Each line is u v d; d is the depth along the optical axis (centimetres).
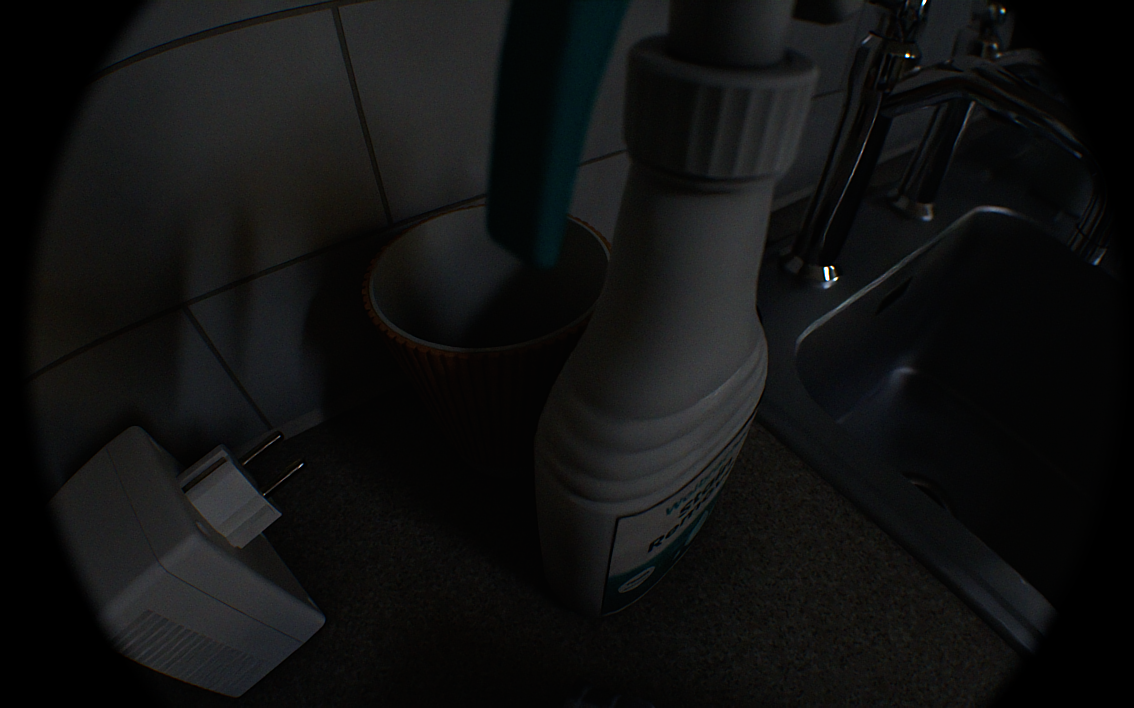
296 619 17.9
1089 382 44.2
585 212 31.1
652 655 19.2
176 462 16.9
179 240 18.1
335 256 22.9
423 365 17.3
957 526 22.4
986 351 53.6
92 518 13.0
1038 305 46.9
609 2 5.3
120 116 14.4
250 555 16.7
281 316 22.9
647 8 24.6
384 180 22.1
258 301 21.8
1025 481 49.2
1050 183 47.9
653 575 18.6
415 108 21.0
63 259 15.5
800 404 28.1
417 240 21.9
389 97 20.0
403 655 19.1
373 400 28.6
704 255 9.5
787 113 7.6
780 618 20.1
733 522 23.3
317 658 18.8
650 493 12.7
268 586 16.0
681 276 9.7
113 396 19.7
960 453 52.3
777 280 36.4
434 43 19.7
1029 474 49.8
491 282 25.5
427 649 19.3
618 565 15.4
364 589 21.0
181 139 16.2
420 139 22.0
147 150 15.6
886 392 58.9
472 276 24.9
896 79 25.7
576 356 12.7
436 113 21.7
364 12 17.4
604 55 5.7
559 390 13.0
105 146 14.6
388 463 25.6
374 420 27.6
